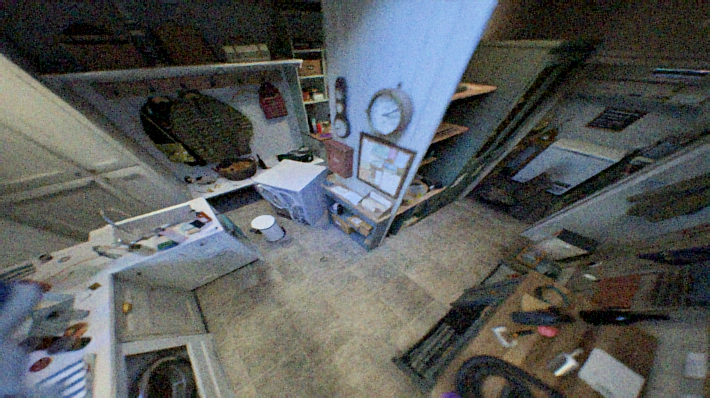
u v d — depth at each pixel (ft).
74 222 5.673
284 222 8.516
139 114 6.036
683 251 3.739
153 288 4.502
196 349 4.386
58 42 4.407
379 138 3.657
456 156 5.330
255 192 10.178
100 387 2.557
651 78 6.774
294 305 5.876
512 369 2.638
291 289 6.250
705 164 3.987
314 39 7.118
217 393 4.023
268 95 7.447
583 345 2.923
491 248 7.415
